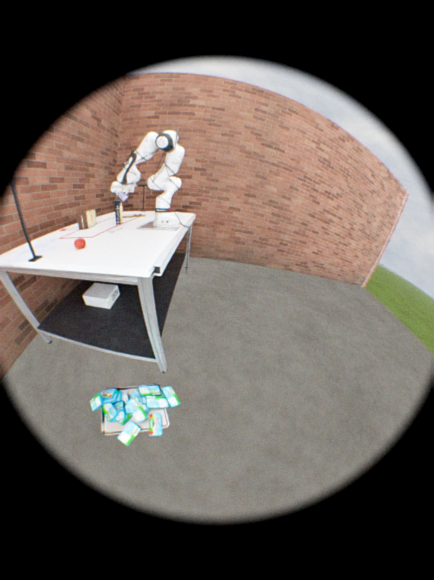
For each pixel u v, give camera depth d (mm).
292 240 2670
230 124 1427
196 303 1715
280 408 839
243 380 1029
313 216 2361
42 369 620
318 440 602
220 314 1629
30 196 562
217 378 1020
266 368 1139
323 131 1351
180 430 657
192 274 2246
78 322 875
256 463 517
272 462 516
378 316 2175
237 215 2376
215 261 2777
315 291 2507
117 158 1553
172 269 1804
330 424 688
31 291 764
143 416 621
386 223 2278
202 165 1837
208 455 549
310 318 1799
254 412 814
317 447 561
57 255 473
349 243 2682
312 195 2115
